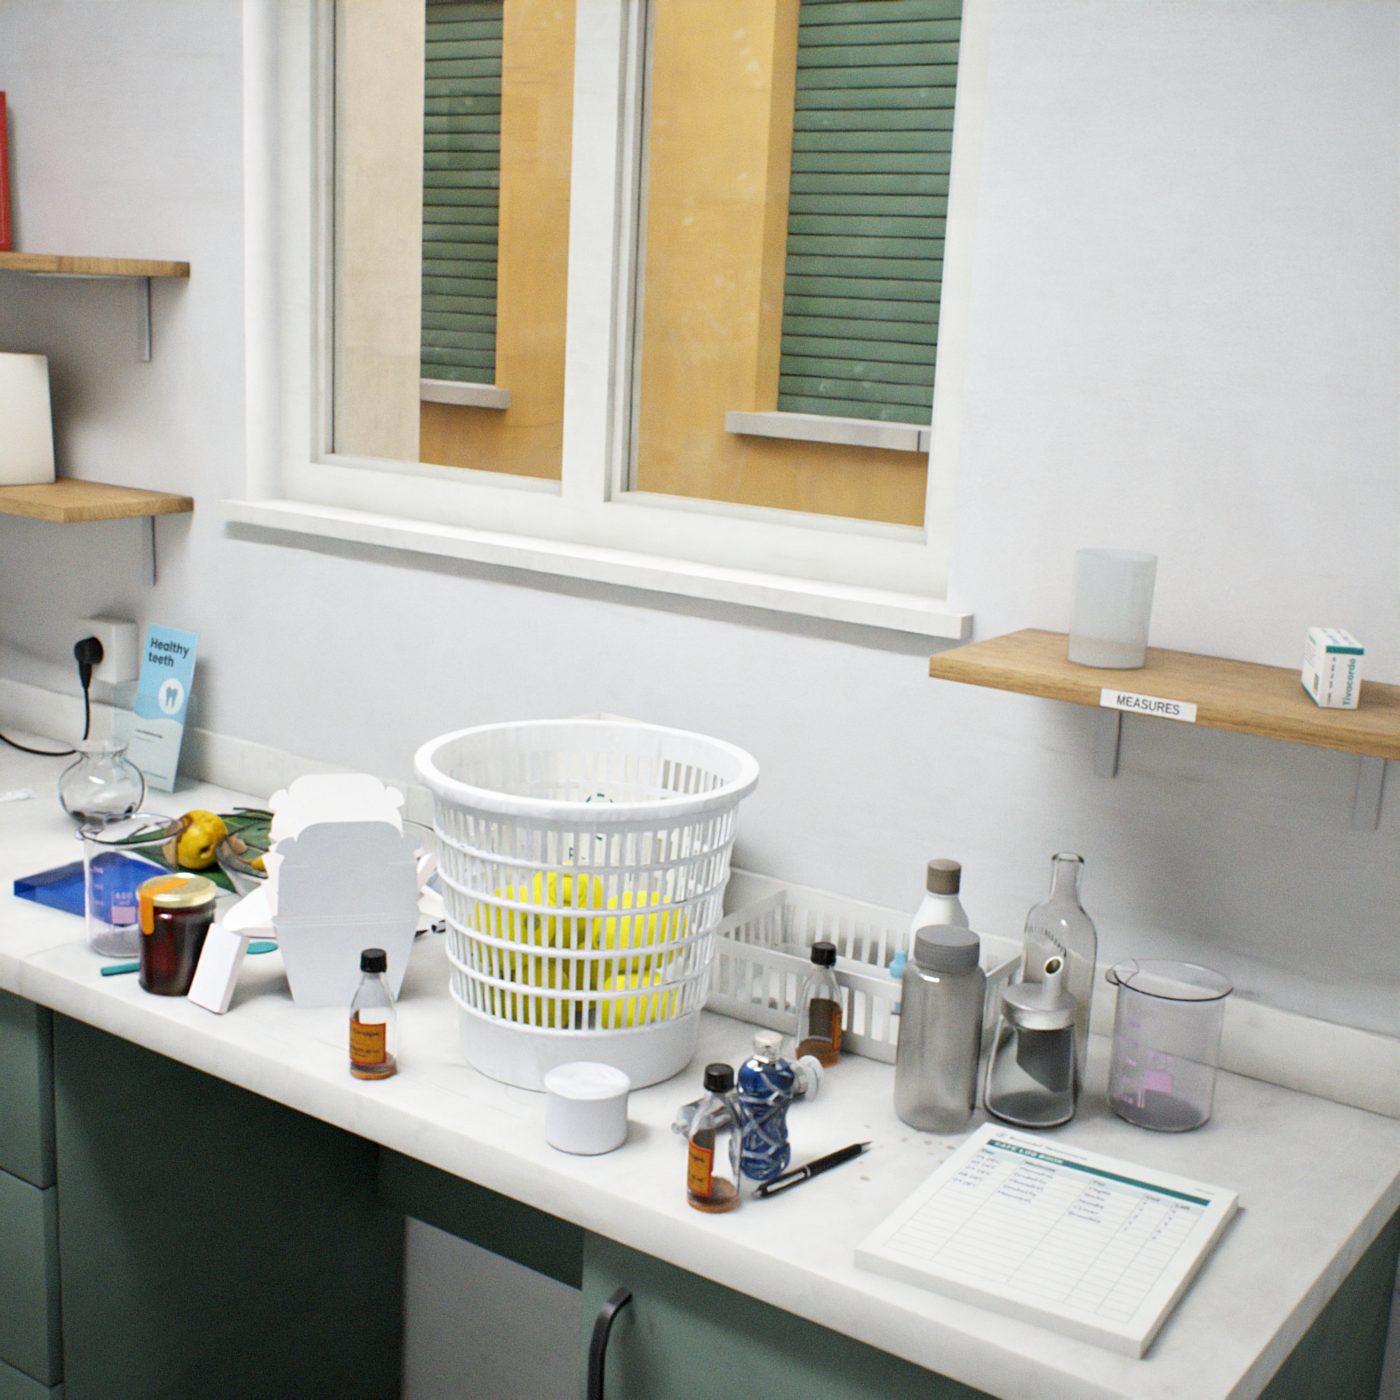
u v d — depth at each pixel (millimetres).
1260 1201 1454
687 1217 1386
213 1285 2124
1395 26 1490
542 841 1504
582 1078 1498
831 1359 1346
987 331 1736
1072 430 1702
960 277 1803
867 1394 1333
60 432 2554
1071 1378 1209
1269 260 1576
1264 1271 1348
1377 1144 1564
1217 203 1594
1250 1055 1681
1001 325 1727
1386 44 1496
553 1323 2273
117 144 2394
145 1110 1997
